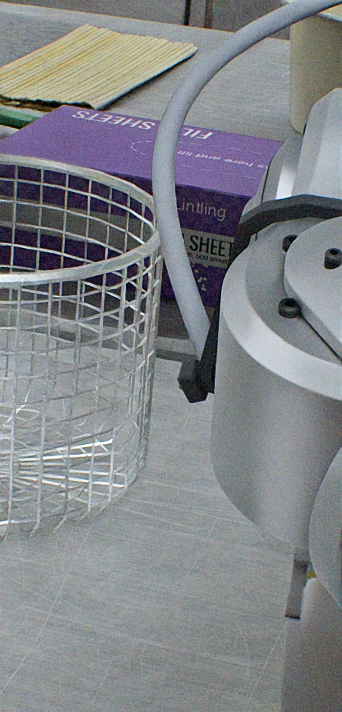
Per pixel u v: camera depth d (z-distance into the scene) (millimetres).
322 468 312
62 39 1594
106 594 750
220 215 1033
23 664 696
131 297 1060
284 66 1606
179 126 393
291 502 320
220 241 1038
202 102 1471
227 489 334
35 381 941
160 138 390
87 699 678
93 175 854
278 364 307
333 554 297
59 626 724
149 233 1051
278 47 1672
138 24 1716
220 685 694
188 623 734
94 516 803
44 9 1748
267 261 325
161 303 1055
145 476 852
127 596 750
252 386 313
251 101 1486
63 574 762
